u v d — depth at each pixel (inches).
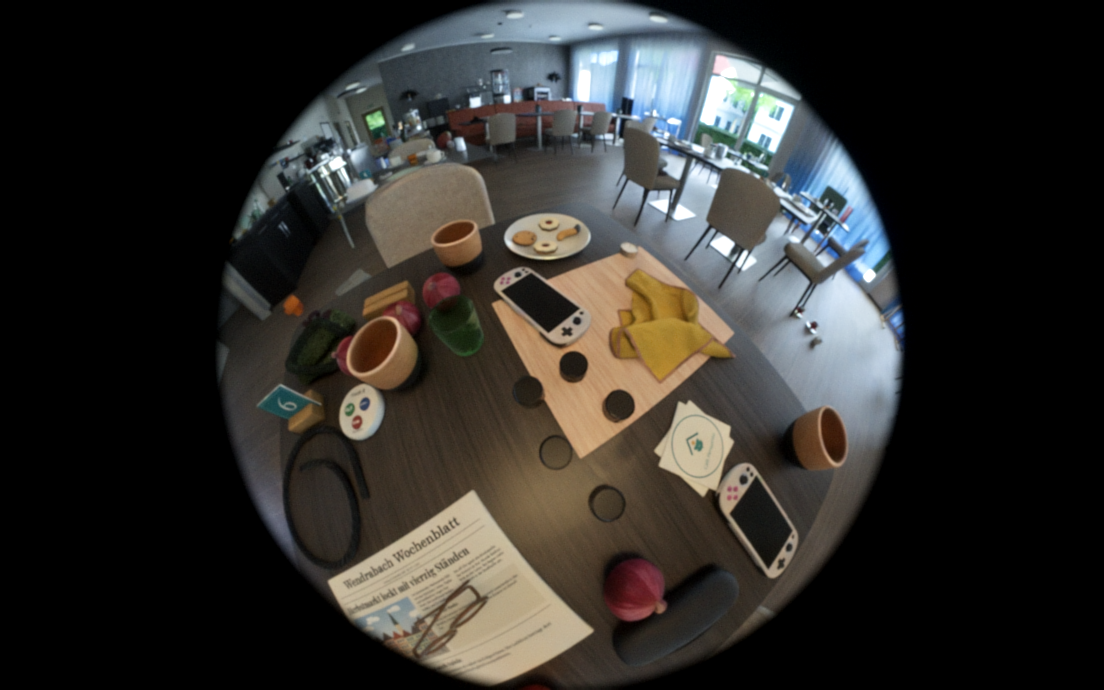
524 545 7.35
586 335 12.83
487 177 104.77
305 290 59.33
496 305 13.97
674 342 12.05
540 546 7.35
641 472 9.04
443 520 7.48
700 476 8.61
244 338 46.18
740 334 13.29
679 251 67.35
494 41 126.96
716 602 4.44
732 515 7.05
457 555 6.71
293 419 7.98
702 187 113.55
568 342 11.88
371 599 4.60
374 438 9.30
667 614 4.66
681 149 53.92
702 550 6.82
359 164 93.94
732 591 4.58
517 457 9.41
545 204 82.33
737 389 11.11
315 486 7.23
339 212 61.19
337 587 4.34
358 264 64.89
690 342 11.89
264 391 35.81
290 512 5.85
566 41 145.87
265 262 42.68
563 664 4.06
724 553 6.54
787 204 38.44
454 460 9.16
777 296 59.05
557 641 4.73
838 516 21.14
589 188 93.65
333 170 48.44
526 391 10.26
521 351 12.21
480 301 14.31
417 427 9.86
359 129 204.59
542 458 8.73
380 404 9.83
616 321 13.41
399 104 142.86
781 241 85.33
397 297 12.96
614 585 5.33
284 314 52.73
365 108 182.46
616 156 137.06
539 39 137.72
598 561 6.99
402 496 7.98
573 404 10.69
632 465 9.23
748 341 12.98
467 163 34.92
